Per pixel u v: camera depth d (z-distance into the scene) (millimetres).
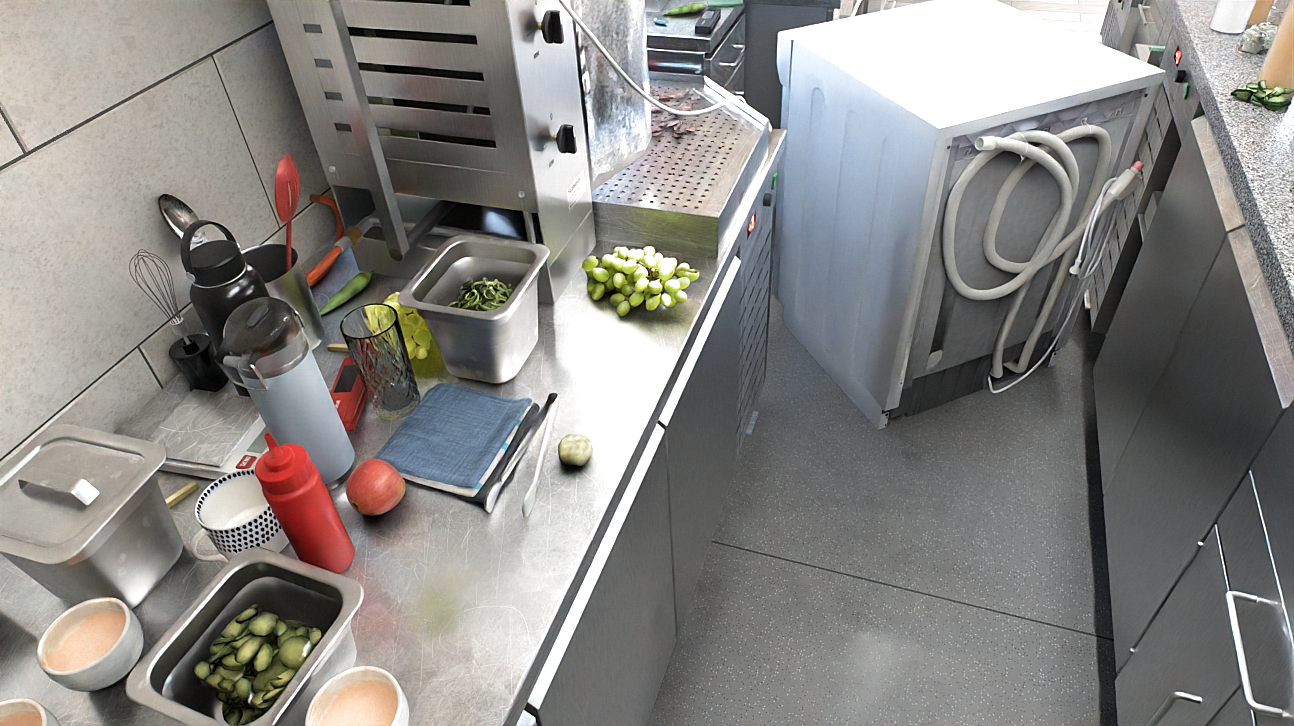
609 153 1382
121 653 816
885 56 1931
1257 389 1169
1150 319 1739
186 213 1158
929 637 1756
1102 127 1828
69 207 1035
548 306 1305
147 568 912
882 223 1924
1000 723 1608
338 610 838
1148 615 1427
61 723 821
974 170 1716
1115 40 3951
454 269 1193
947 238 1806
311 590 841
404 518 998
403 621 890
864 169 1923
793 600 1842
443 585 922
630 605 1238
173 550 947
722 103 1597
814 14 2387
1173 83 1902
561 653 974
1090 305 2357
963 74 1831
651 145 1566
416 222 1331
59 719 824
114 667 812
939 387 2221
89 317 1089
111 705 833
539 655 862
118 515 852
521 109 1091
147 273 1161
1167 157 1924
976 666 1700
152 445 901
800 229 2299
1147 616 1431
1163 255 1729
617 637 1199
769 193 1696
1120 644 1542
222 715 818
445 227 1315
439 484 1024
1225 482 1218
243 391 1143
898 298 1947
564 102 1208
